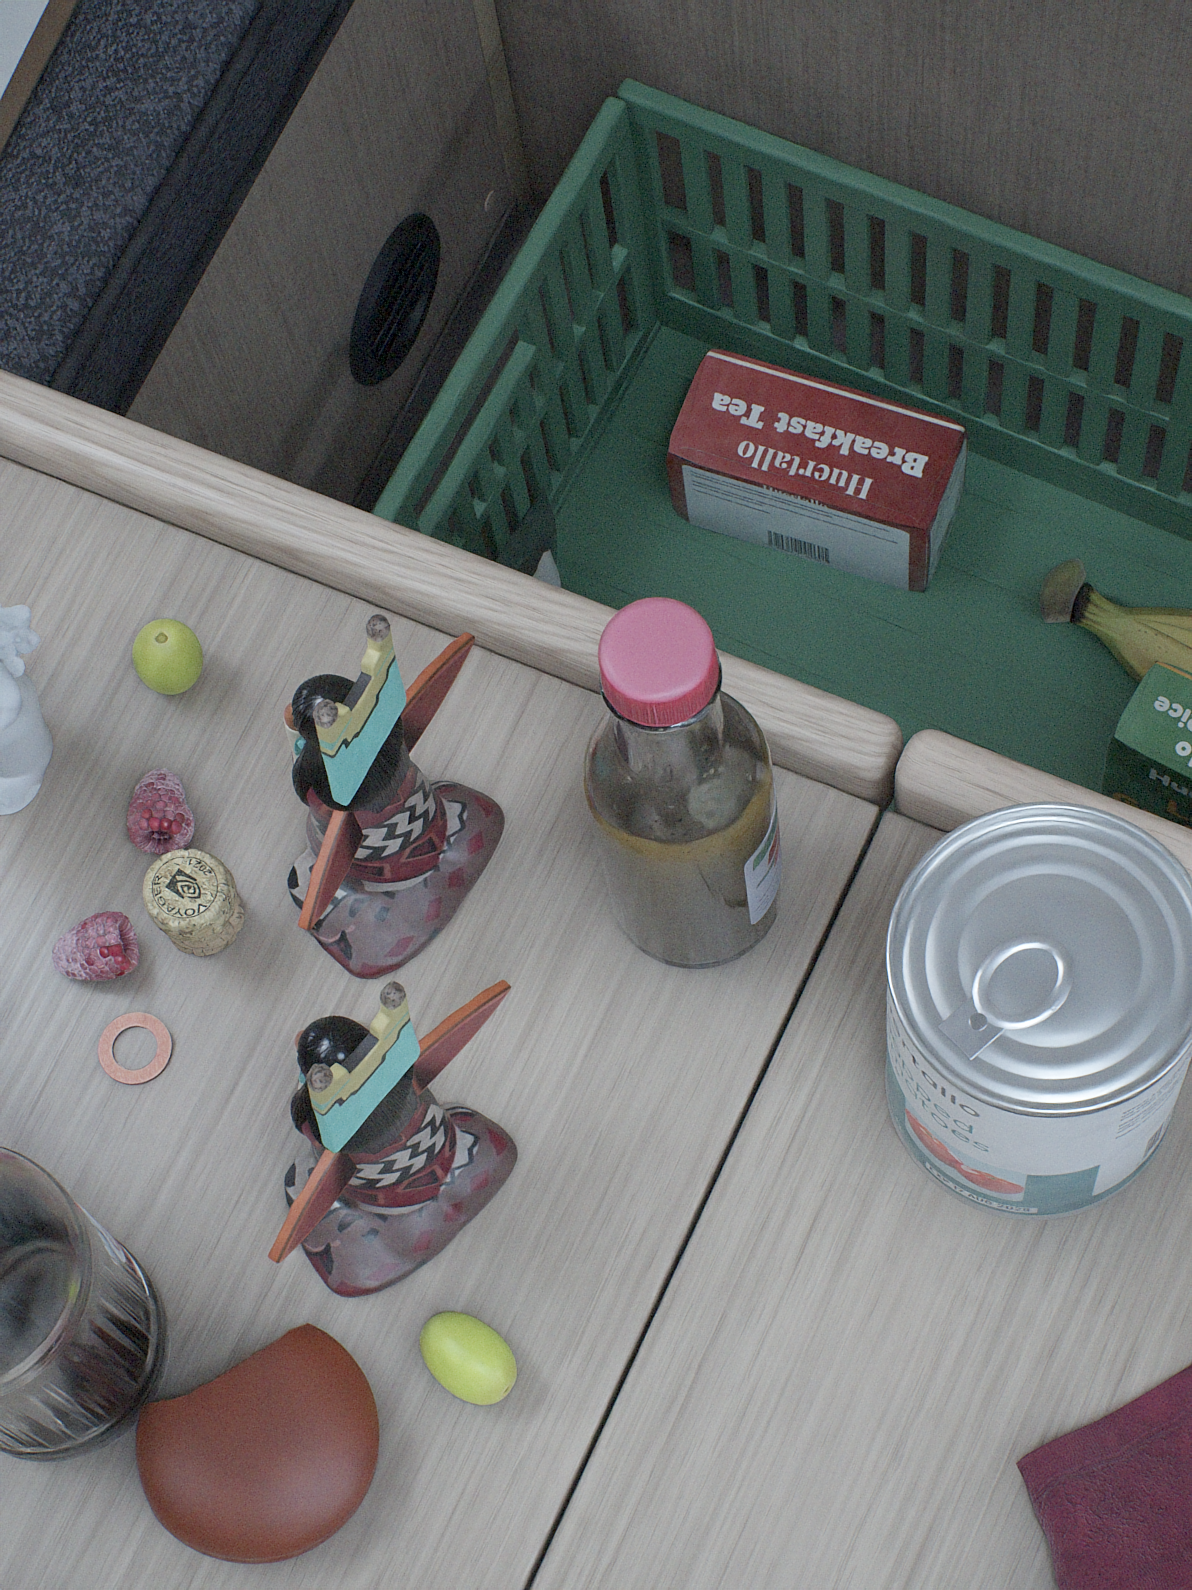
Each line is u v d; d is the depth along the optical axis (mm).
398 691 806
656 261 1666
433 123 1590
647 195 1605
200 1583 828
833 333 1737
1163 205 1509
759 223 1698
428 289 1657
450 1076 867
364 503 1703
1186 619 1611
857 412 1621
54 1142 871
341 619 915
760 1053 862
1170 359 1638
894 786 892
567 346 1602
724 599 1677
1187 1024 747
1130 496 1654
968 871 763
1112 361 1536
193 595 922
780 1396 831
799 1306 839
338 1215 848
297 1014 877
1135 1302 832
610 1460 829
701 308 1691
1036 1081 745
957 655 1656
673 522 1694
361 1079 758
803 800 885
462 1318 830
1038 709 1643
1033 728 1640
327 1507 813
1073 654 1651
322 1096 742
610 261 1609
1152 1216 839
